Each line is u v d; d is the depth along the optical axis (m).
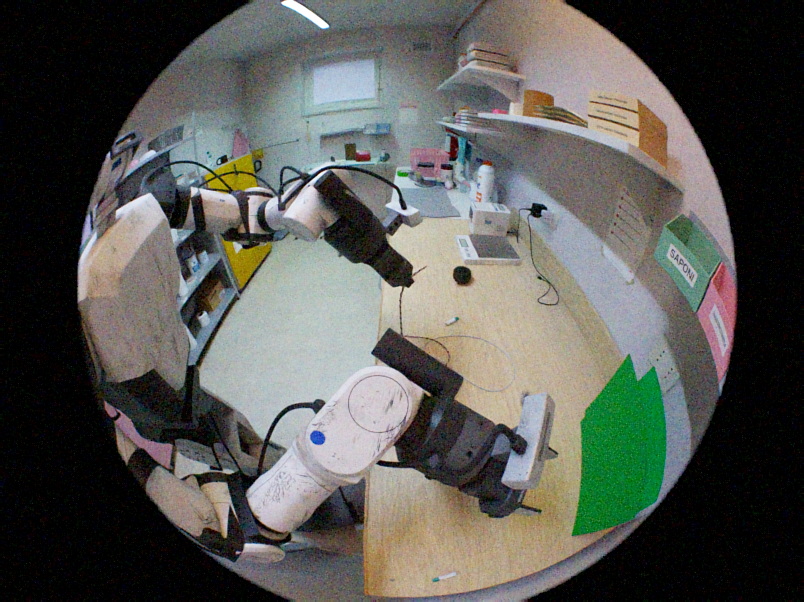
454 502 0.338
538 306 0.741
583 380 0.519
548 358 0.585
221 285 1.946
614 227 0.495
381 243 0.424
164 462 0.652
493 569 0.197
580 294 0.658
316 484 0.179
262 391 1.417
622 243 0.470
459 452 0.197
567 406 0.471
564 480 0.332
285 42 1.520
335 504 0.806
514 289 0.806
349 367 1.616
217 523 0.100
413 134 2.580
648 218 0.348
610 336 0.512
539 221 0.936
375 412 0.189
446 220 1.220
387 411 0.191
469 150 1.183
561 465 0.362
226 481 0.175
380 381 0.198
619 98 0.201
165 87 0.528
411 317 0.711
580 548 0.158
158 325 0.194
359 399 0.191
